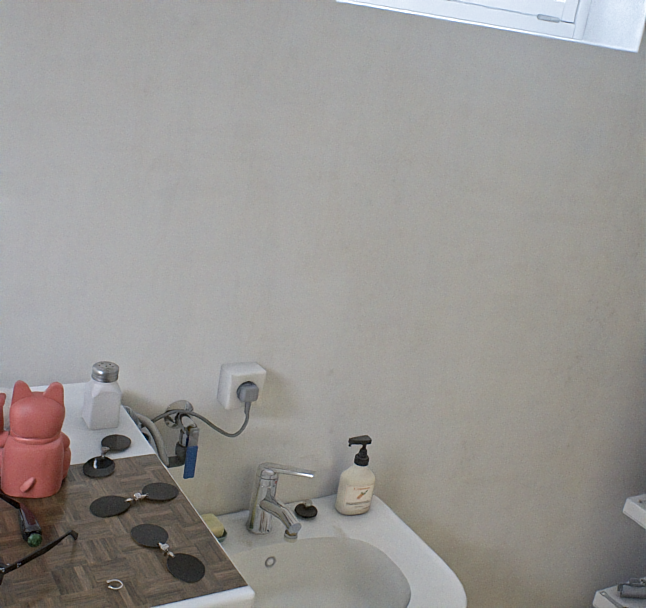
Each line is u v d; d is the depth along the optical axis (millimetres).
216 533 1719
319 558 1816
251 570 1741
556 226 2055
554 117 1939
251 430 1789
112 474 1253
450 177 1842
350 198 1729
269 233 1659
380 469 2017
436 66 1732
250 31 1508
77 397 1452
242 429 1700
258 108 1563
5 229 1403
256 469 1829
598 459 2449
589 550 2577
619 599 2555
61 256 1465
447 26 1714
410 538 1854
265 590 1768
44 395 1160
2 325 1451
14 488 1157
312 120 1628
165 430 1683
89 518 1147
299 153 1636
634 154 2114
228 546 1724
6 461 1151
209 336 1665
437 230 1871
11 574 1020
